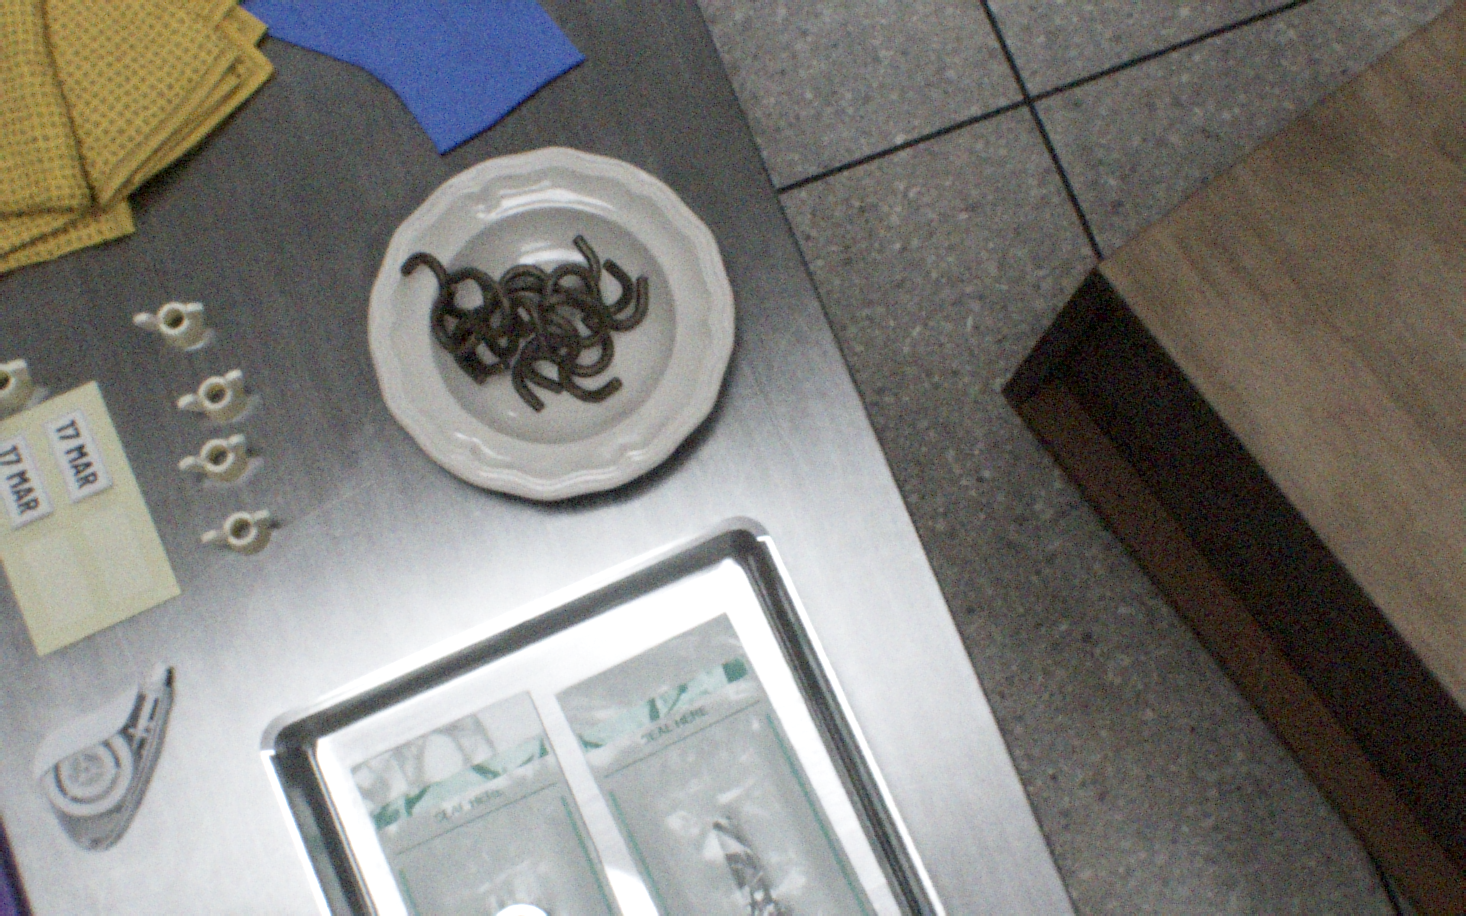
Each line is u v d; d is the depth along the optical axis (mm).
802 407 791
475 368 772
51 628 766
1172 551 1625
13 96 776
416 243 773
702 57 827
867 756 723
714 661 762
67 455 782
